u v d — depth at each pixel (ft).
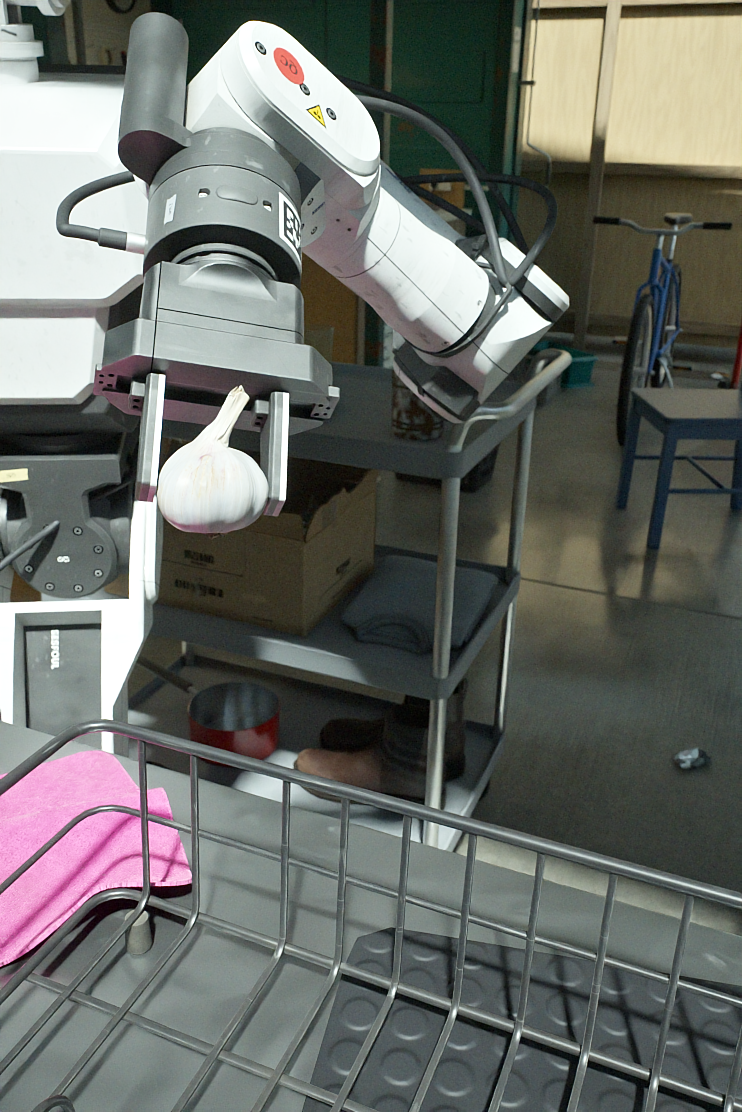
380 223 2.051
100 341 2.752
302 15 18.621
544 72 19.120
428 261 2.134
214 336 1.609
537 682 8.012
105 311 2.716
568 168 19.450
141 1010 1.539
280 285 1.706
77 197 1.934
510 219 2.634
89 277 2.608
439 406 2.446
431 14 17.716
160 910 1.739
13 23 2.563
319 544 5.164
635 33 18.273
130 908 1.742
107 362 1.574
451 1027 1.432
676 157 18.749
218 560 5.243
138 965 1.623
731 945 1.690
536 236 20.296
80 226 1.756
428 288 2.149
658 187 19.061
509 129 17.334
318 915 1.736
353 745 6.058
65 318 2.690
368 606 5.298
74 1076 1.347
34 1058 1.455
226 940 1.677
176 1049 1.475
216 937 1.683
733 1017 1.534
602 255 19.921
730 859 6.061
